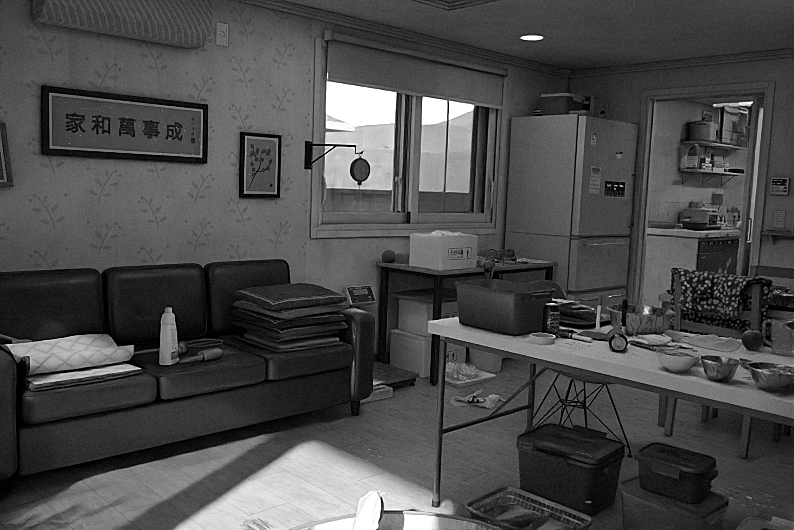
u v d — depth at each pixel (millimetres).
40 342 3133
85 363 2993
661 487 2654
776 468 3466
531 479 2998
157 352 3470
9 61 3344
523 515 2798
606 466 2853
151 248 3904
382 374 4610
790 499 3111
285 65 4360
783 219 5140
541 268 5367
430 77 5156
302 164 4519
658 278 7109
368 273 4987
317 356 3679
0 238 3394
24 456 2798
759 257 5276
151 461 3256
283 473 3179
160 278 3671
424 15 4491
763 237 5250
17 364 2897
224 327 3903
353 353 3897
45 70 3453
